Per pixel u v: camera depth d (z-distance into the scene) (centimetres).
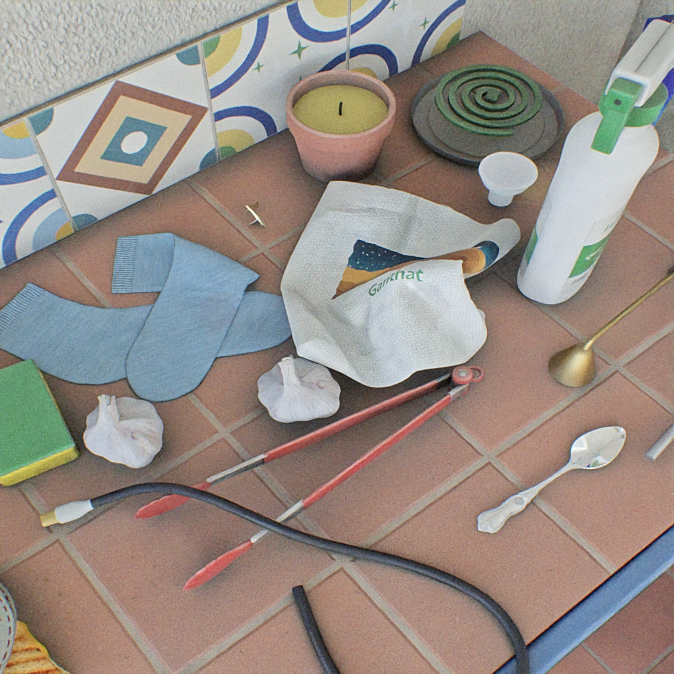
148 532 60.8
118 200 76.1
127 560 59.6
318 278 72.9
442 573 58.6
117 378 67.5
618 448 64.0
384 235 73.7
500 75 82.3
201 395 67.0
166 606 57.9
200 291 71.8
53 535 60.6
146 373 67.6
